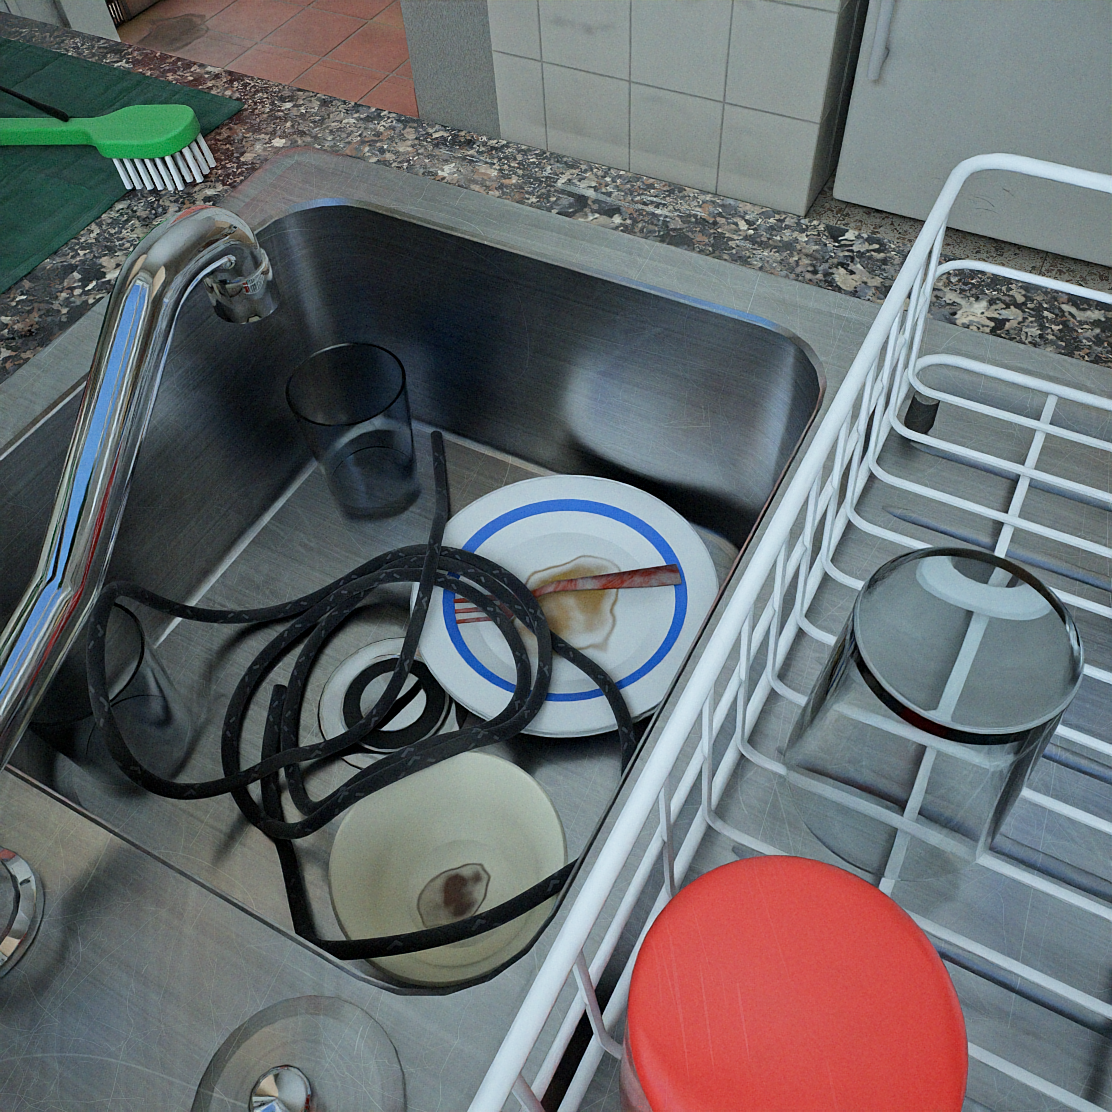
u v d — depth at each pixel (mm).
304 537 678
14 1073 327
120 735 495
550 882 462
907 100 1809
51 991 342
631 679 577
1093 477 464
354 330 686
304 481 708
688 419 605
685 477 642
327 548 671
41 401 519
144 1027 334
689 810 373
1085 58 1624
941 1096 213
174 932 352
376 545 671
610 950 274
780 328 528
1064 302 531
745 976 229
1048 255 1952
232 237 339
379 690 600
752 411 575
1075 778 377
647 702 565
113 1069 326
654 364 588
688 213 594
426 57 2211
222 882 538
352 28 2646
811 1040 221
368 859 507
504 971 339
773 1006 225
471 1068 321
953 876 357
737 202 598
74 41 761
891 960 230
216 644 629
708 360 566
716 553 653
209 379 607
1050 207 1827
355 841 500
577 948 227
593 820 549
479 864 529
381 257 637
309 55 2569
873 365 357
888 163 1913
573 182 619
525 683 568
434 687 603
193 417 605
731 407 582
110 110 695
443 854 534
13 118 646
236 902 360
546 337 615
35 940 353
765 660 412
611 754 572
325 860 542
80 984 343
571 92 2097
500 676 585
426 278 631
